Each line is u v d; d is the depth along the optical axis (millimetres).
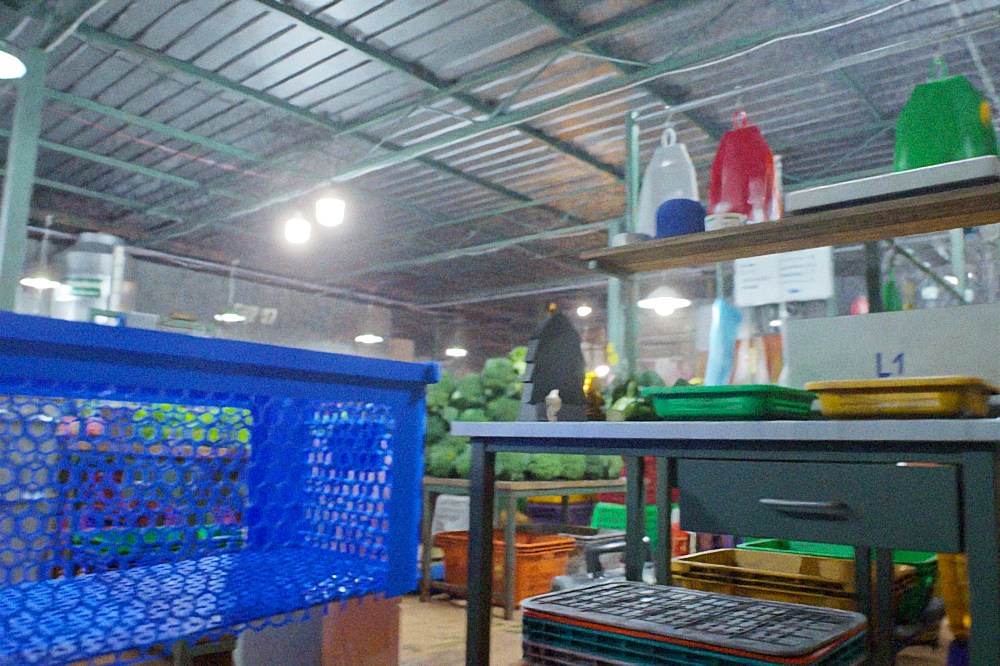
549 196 7725
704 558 2424
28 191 3903
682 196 2089
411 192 7700
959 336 1321
